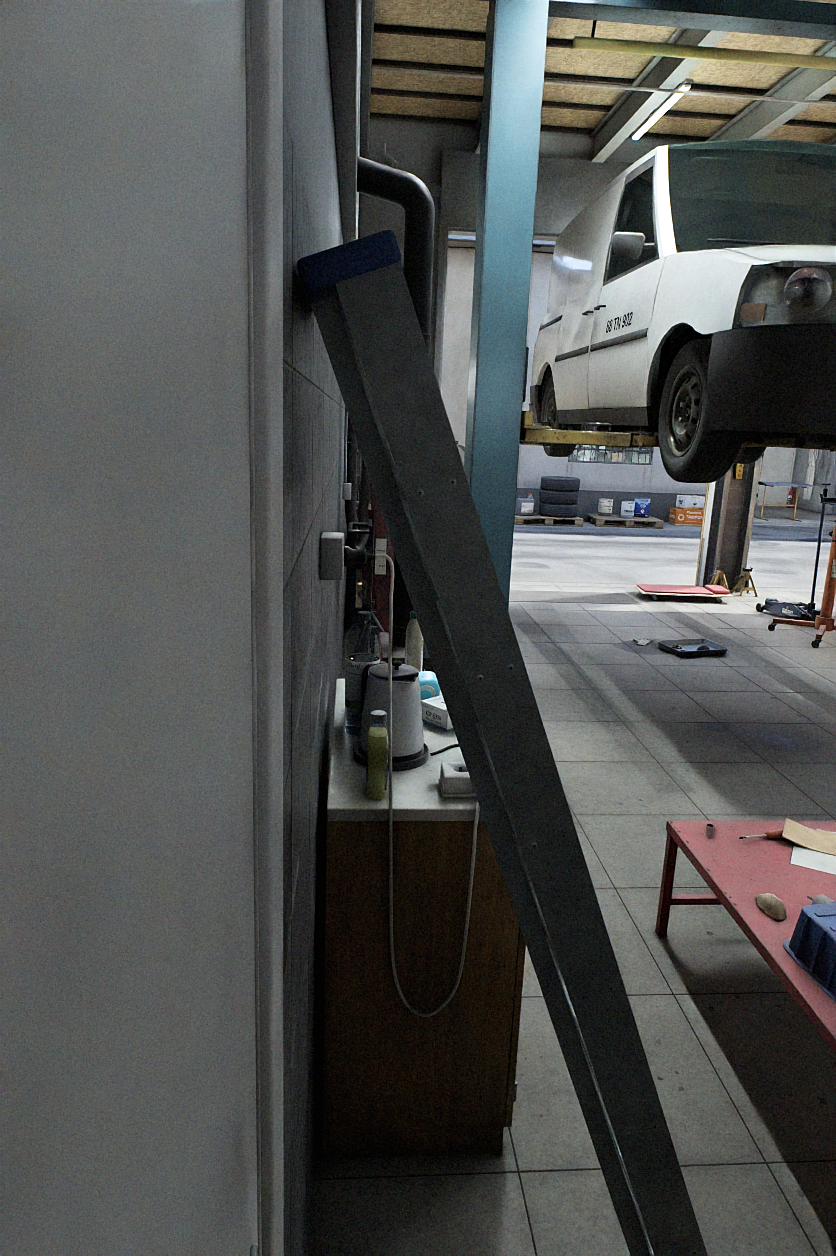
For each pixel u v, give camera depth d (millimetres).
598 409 5146
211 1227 433
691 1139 2041
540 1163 1957
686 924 2930
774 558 11718
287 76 848
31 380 171
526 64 4377
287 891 911
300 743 1097
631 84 6779
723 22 4533
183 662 331
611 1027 1034
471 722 965
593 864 3307
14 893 167
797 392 3177
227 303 425
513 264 4614
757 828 2756
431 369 853
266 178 497
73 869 203
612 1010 1029
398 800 1772
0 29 153
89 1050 219
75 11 193
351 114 2211
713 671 6049
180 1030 340
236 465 468
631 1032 1038
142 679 267
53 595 186
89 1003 218
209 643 391
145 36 255
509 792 958
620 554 11510
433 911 1807
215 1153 441
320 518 1605
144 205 258
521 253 4603
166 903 309
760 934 2172
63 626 193
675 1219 1104
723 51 4662
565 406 5954
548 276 14528
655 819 3711
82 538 205
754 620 7762
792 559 11705
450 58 6537
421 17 5891
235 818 493
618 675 5855
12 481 162
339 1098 1907
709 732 4815
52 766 187
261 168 495
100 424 218
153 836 286
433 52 6443
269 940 622
